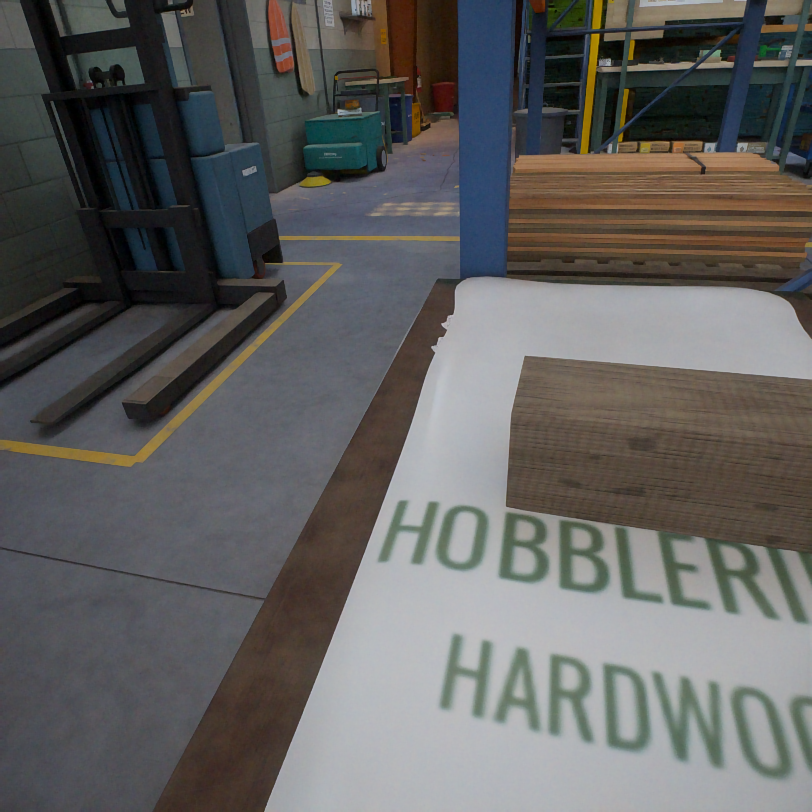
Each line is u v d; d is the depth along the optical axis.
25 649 1.117
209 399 1.953
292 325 2.469
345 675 0.303
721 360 0.581
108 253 2.605
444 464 0.455
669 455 0.346
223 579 1.250
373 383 1.977
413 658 0.306
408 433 0.505
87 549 1.355
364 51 7.240
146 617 1.172
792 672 0.289
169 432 1.784
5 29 2.475
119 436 1.784
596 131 4.571
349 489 0.444
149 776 0.896
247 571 1.267
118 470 1.627
